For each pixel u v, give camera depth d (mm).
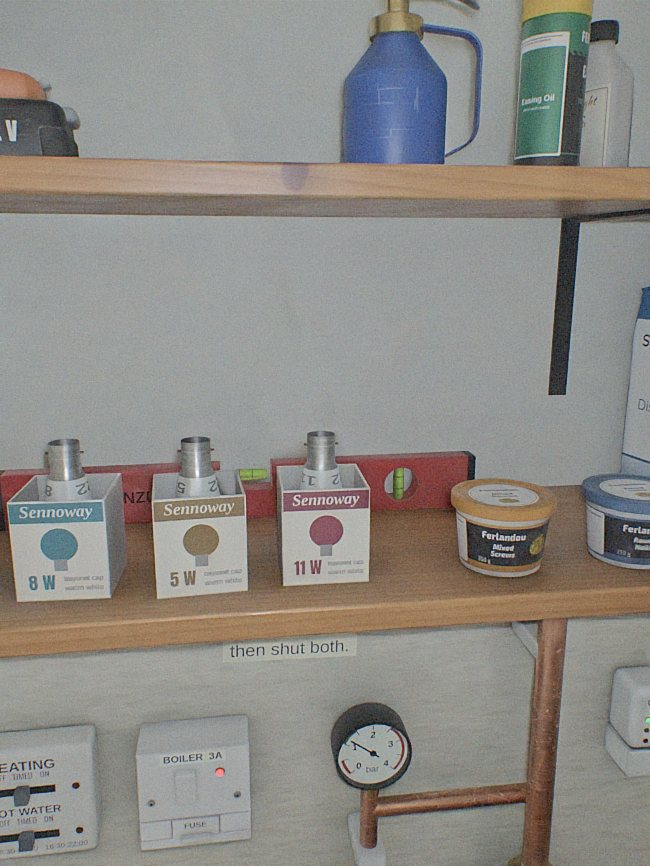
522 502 562
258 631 513
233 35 648
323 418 741
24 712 578
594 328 758
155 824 571
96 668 578
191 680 591
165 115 655
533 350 755
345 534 545
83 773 564
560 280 736
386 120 522
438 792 610
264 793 626
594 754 664
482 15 672
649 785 681
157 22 637
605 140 628
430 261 718
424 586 549
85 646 497
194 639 507
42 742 563
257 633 513
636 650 644
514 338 749
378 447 756
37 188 445
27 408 698
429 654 616
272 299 706
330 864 652
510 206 548
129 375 704
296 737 617
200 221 680
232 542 530
